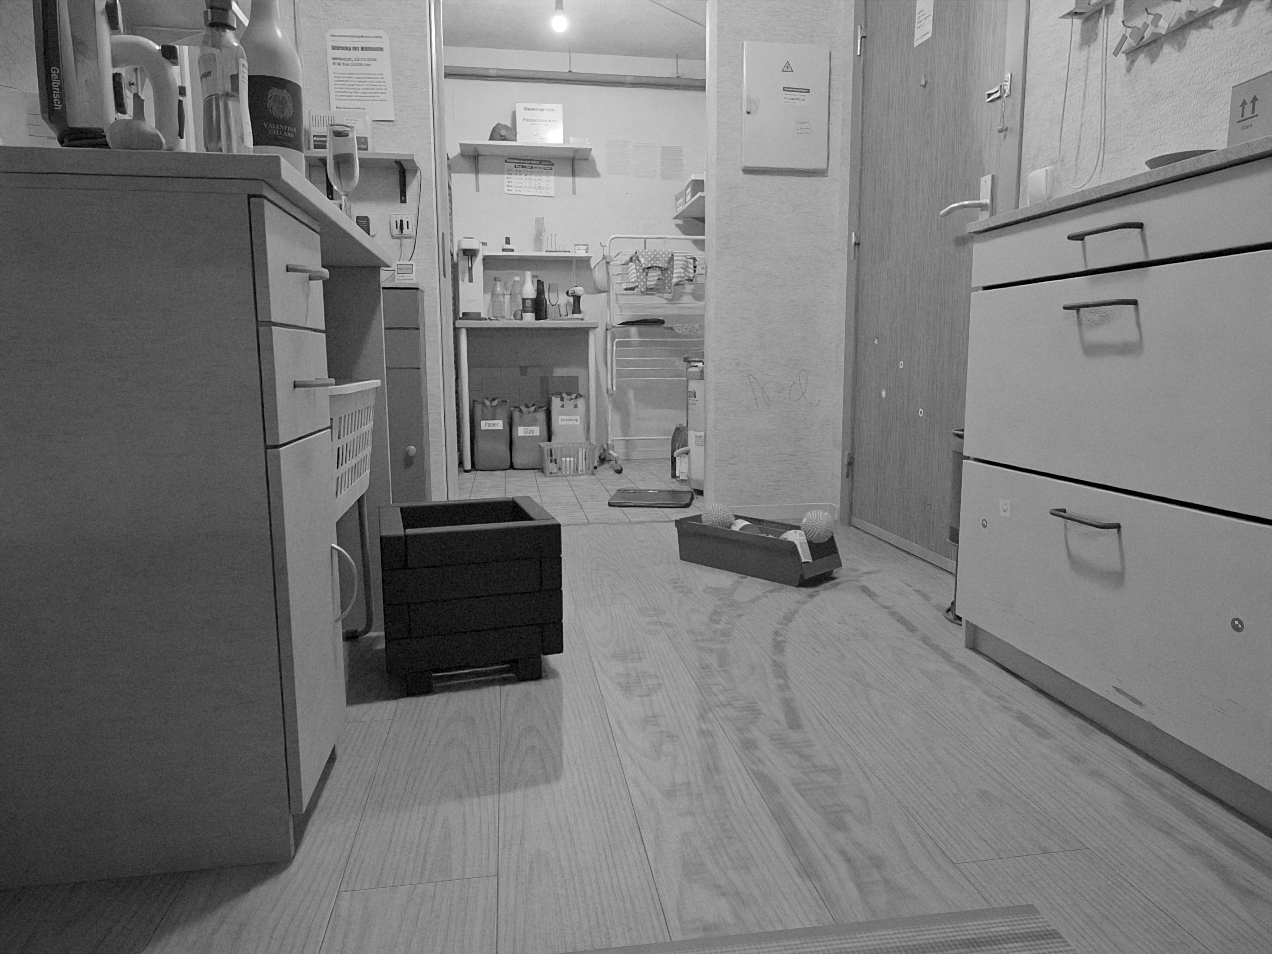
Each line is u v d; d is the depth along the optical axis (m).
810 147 3.020
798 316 3.134
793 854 1.046
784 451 3.197
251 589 0.986
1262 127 1.103
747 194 3.040
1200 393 1.138
